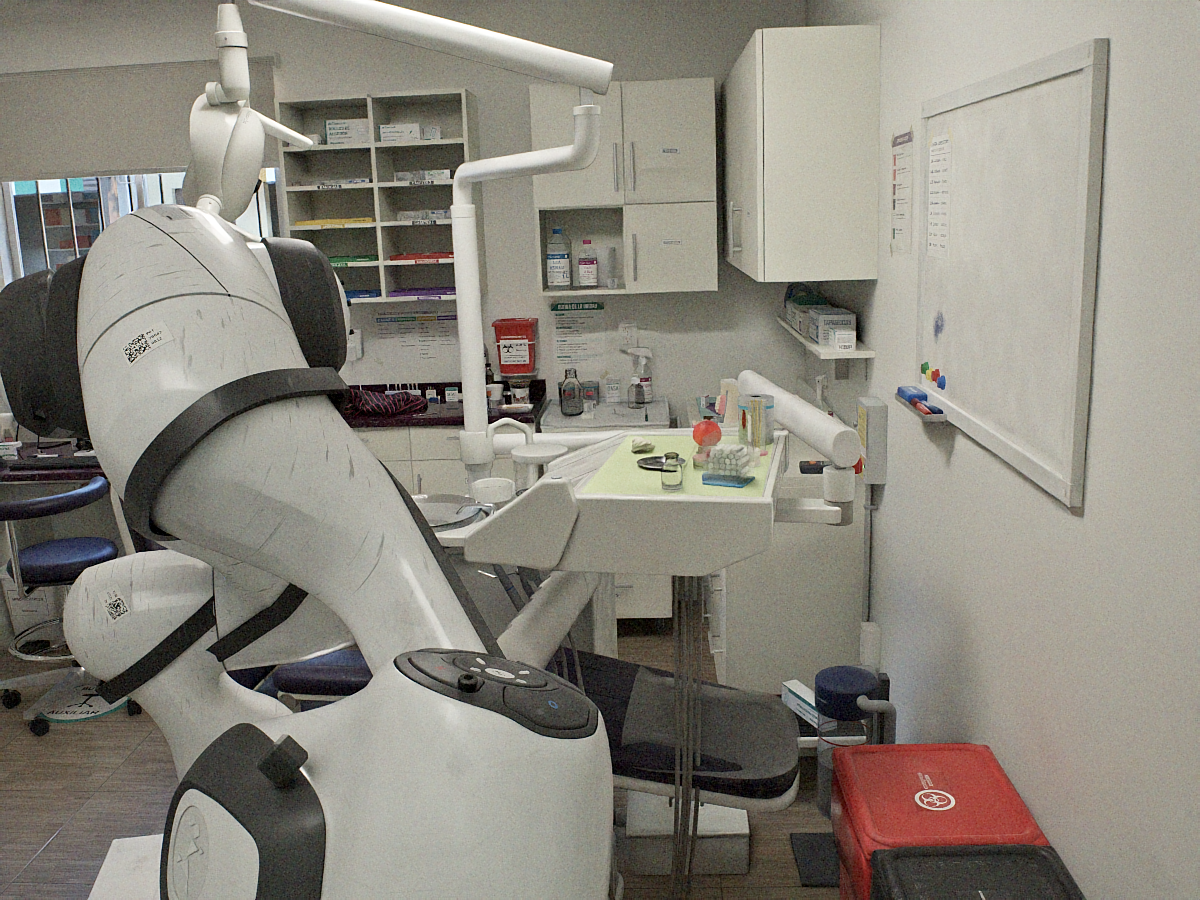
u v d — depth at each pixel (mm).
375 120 3896
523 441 2723
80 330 531
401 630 505
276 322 536
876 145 2791
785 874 2623
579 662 2369
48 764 3279
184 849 371
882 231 2792
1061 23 1542
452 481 3925
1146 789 1333
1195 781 1207
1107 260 1418
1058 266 1561
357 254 4241
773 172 2818
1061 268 1549
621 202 3866
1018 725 1819
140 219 556
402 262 3968
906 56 2472
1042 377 1640
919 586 2497
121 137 4142
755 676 3137
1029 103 1655
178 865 372
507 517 1783
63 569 3453
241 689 963
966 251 2017
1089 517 1502
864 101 2768
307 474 501
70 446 4347
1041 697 1706
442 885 302
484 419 2718
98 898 1065
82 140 4151
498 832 306
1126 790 1392
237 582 848
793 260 2867
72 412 561
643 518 1763
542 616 1987
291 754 341
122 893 1073
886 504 2835
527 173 2212
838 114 2778
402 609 506
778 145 2802
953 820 1627
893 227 2662
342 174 4174
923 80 2329
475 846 304
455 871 303
